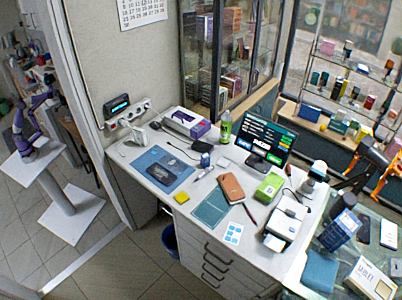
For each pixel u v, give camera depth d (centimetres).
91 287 142.5
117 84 105.4
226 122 106.5
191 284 146.4
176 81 138.6
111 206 198.4
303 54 492.7
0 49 292.8
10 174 126.7
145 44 106.4
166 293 141.6
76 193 207.5
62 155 250.3
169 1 103.1
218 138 121.1
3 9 261.1
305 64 442.2
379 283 53.5
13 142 272.5
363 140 126.4
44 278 143.3
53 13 64.9
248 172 102.8
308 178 92.0
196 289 143.4
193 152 113.8
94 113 101.4
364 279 56.3
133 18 92.7
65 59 78.1
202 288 143.8
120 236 176.1
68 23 71.3
